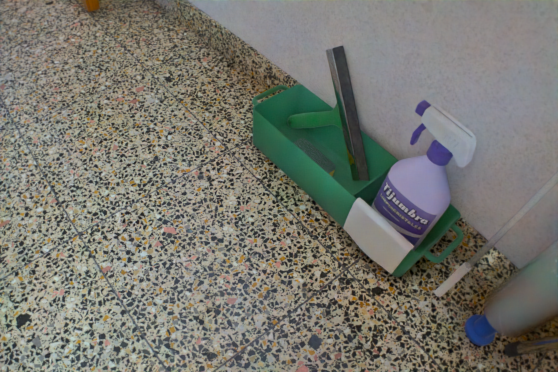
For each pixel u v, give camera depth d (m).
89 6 1.058
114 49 0.985
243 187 0.760
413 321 0.631
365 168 0.742
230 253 0.682
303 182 0.741
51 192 0.731
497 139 0.533
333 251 0.695
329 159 0.807
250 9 0.820
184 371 0.572
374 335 0.616
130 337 0.595
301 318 0.626
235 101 0.891
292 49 0.786
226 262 0.673
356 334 0.616
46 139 0.804
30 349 0.573
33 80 0.909
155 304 0.626
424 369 0.589
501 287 0.528
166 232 0.698
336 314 0.633
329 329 0.619
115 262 0.661
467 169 0.601
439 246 0.712
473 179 0.601
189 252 0.679
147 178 0.760
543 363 0.599
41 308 0.609
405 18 0.551
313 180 0.710
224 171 0.779
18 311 0.603
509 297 0.502
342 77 0.695
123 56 0.969
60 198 0.725
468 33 0.488
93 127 0.828
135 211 0.718
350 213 0.659
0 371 0.551
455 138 0.489
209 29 0.973
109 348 0.583
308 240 0.704
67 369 0.561
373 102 0.691
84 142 0.804
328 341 0.608
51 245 0.671
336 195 0.678
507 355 0.605
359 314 0.634
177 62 0.962
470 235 0.651
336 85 0.709
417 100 0.613
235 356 0.589
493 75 0.491
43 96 0.878
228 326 0.613
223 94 0.903
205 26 0.980
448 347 0.609
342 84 0.702
